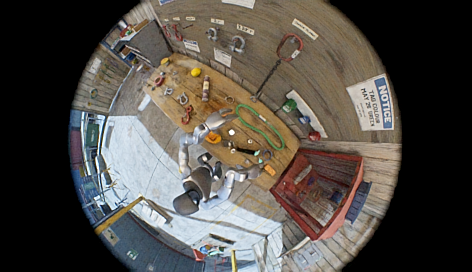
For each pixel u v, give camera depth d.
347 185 0.465
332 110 0.274
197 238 1.590
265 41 0.235
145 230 1.346
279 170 0.771
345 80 0.124
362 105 0.107
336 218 0.186
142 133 1.458
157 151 1.507
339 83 0.157
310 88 0.298
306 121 0.464
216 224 1.630
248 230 1.702
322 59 0.145
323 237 0.189
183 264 0.994
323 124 0.390
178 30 0.293
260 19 0.138
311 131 0.533
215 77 0.710
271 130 0.758
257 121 0.746
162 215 1.388
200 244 1.455
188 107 0.684
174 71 0.663
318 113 0.369
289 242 1.098
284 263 0.623
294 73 0.298
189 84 0.691
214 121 0.422
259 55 0.328
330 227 0.186
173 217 1.535
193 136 0.427
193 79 0.693
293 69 0.283
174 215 1.539
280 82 0.409
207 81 0.660
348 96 0.153
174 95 0.681
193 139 0.425
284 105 0.454
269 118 0.755
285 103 0.469
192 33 0.320
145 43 0.285
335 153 0.453
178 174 1.555
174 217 1.538
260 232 1.736
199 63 0.692
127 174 1.390
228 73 0.686
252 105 0.741
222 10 0.129
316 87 0.267
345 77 0.116
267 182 0.763
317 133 0.440
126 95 1.336
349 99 0.156
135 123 1.425
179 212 0.295
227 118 0.445
